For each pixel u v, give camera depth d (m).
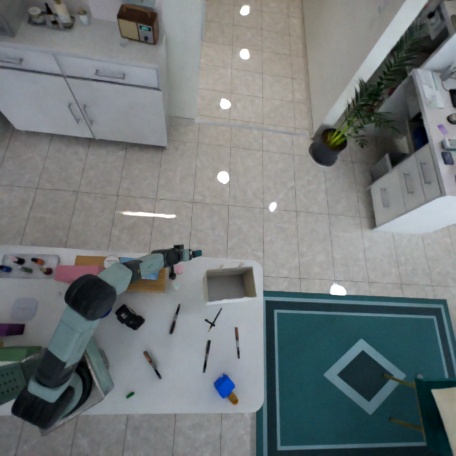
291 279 2.210
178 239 2.175
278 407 1.893
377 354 2.114
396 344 2.163
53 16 1.572
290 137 2.675
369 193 2.601
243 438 1.807
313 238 2.358
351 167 2.669
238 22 3.092
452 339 2.247
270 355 1.994
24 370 0.931
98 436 1.695
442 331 2.256
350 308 2.201
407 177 2.100
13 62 1.585
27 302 1.206
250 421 1.843
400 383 2.070
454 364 2.181
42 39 1.549
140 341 1.228
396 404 2.017
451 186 1.787
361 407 1.974
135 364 1.196
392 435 1.945
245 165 2.493
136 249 2.100
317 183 2.548
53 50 1.543
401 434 1.956
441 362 2.171
